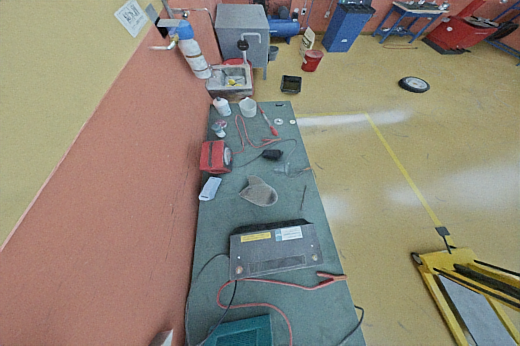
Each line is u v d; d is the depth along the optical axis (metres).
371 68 2.952
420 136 2.061
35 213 0.232
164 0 0.654
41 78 0.256
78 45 0.319
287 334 0.570
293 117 1.182
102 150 0.343
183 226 0.648
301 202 0.835
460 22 3.087
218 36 1.769
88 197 0.305
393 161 1.821
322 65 2.917
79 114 0.307
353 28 2.742
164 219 0.530
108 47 0.388
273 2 2.767
